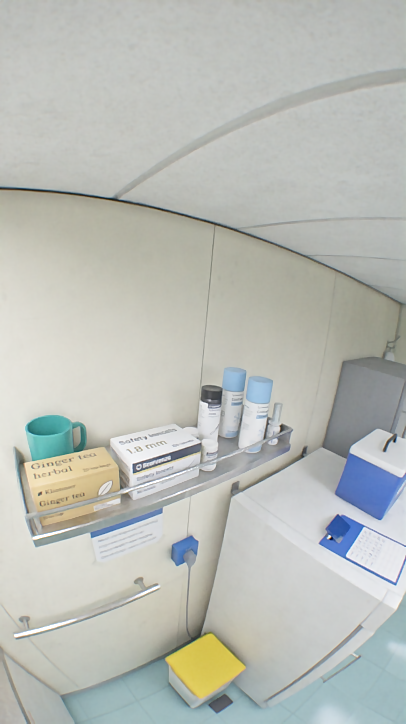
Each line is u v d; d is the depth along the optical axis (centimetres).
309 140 19.3
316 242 59.5
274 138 20.3
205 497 81.5
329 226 45.3
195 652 83.5
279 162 25.2
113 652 79.7
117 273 47.3
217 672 74.0
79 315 45.4
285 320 81.2
